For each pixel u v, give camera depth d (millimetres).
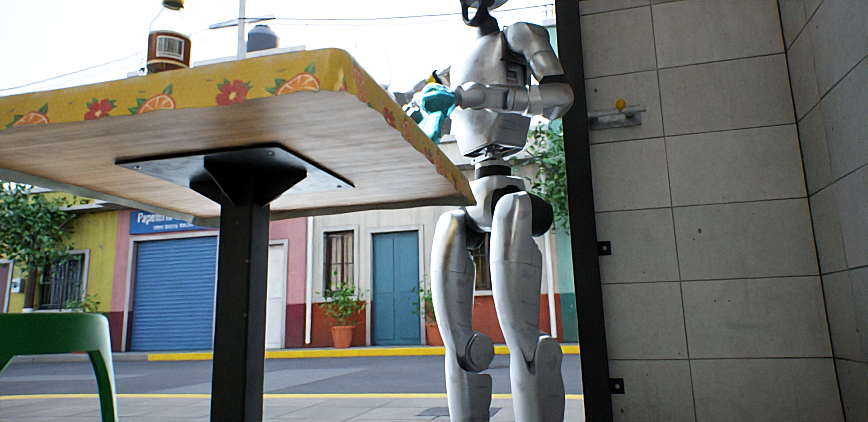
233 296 1003
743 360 1480
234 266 1013
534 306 1207
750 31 1623
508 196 1260
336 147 931
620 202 1627
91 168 1014
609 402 1470
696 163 1595
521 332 1184
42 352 551
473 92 1211
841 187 1309
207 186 1093
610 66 1706
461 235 1410
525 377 1177
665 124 1635
